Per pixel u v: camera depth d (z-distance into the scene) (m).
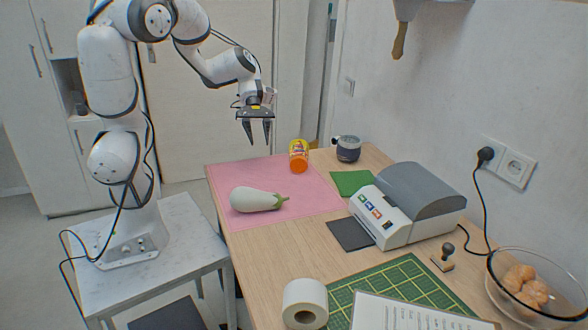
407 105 1.214
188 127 2.432
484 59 0.898
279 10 2.258
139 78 2.082
